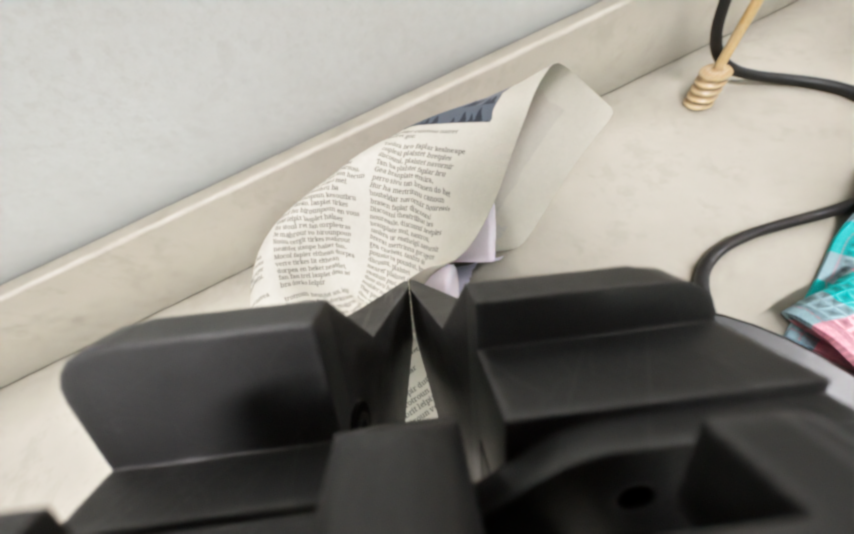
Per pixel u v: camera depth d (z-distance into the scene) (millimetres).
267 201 217
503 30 208
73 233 197
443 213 122
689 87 256
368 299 135
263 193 211
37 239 191
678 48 263
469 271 207
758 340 143
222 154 196
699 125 235
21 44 131
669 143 232
